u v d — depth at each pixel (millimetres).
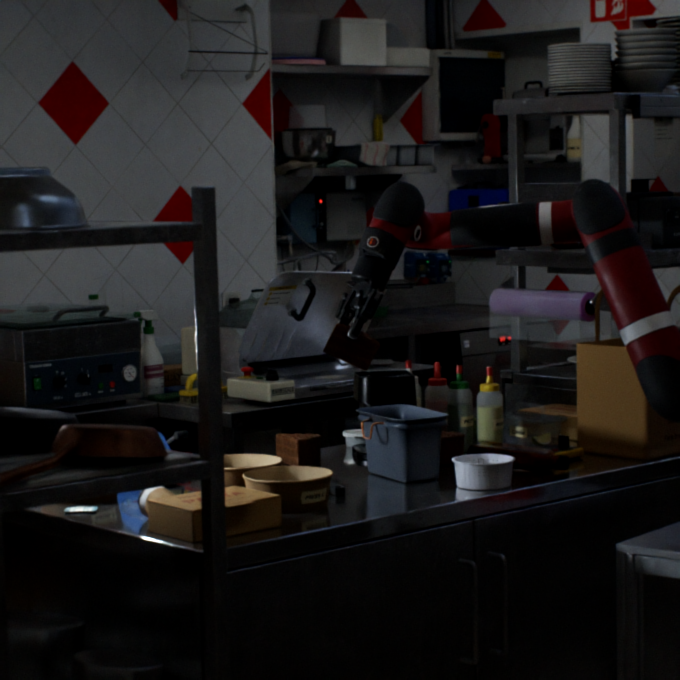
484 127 8300
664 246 4430
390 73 7656
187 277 6261
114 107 6012
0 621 2693
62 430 2932
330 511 3404
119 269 6068
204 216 2900
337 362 5634
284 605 3190
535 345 6714
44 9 5806
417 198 3597
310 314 5404
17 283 5805
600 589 3774
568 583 3704
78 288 5963
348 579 3290
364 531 3312
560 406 4348
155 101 6122
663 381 3374
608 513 3775
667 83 4497
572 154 7862
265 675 3171
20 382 5032
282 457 3961
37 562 3489
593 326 7830
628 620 3493
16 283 5803
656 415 3896
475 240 3689
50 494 2740
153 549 3182
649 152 7651
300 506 3394
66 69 5876
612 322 4294
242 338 5294
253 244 6448
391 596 3366
